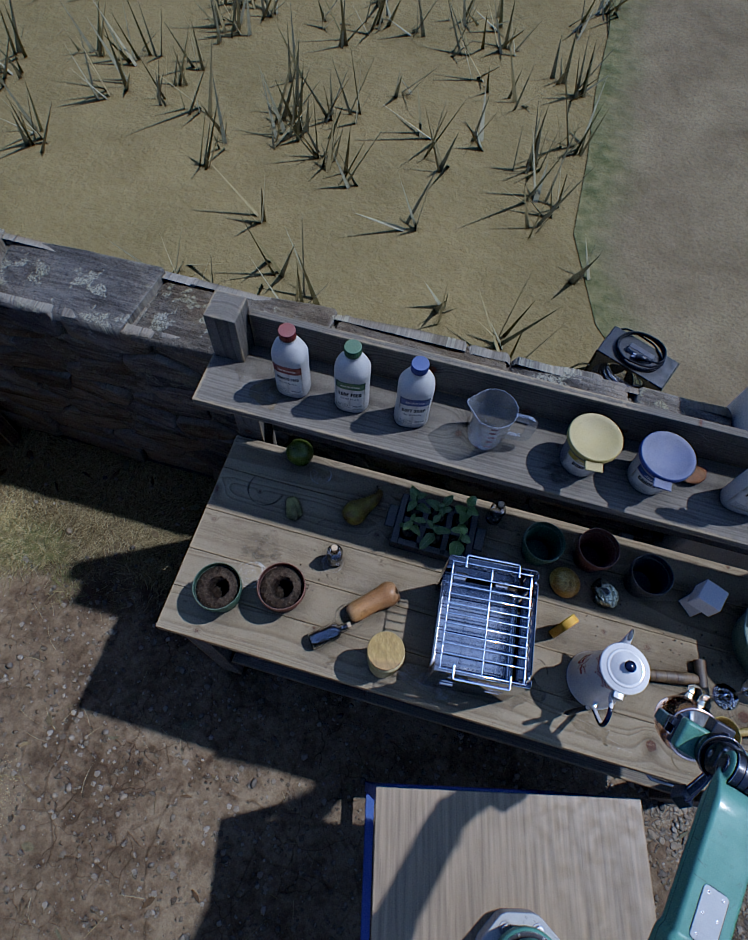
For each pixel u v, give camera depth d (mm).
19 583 2381
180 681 2246
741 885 800
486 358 1762
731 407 1743
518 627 1429
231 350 1364
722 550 1814
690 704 1097
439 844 1327
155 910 1949
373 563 1573
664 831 2092
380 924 1263
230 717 2199
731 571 1597
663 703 1134
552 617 1529
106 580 2396
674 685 1470
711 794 860
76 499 2539
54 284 1820
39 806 2060
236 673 2266
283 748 2162
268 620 1502
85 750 2137
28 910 1937
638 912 1287
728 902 790
